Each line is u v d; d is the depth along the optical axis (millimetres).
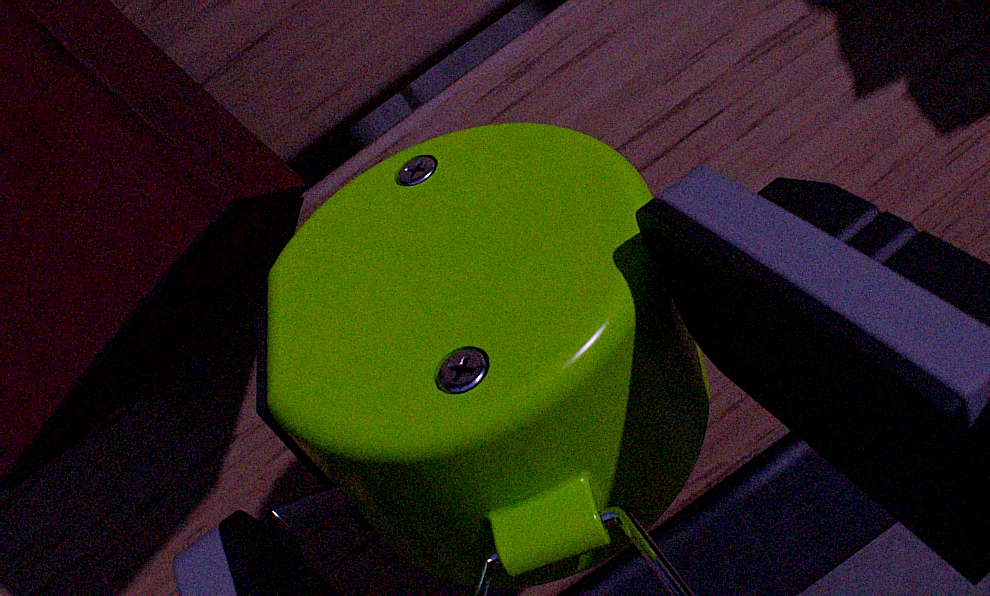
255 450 164
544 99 156
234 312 160
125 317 108
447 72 867
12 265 106
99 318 108
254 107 155
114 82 107
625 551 176
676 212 76
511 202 95
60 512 164
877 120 159
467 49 864
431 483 83
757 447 168
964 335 55
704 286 78
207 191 107
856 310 60
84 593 167
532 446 81
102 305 108
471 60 866
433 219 98
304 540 167
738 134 158
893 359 56
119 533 165
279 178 138
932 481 60
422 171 104
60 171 105
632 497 93
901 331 57
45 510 164
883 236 69
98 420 142
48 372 109
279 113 155
